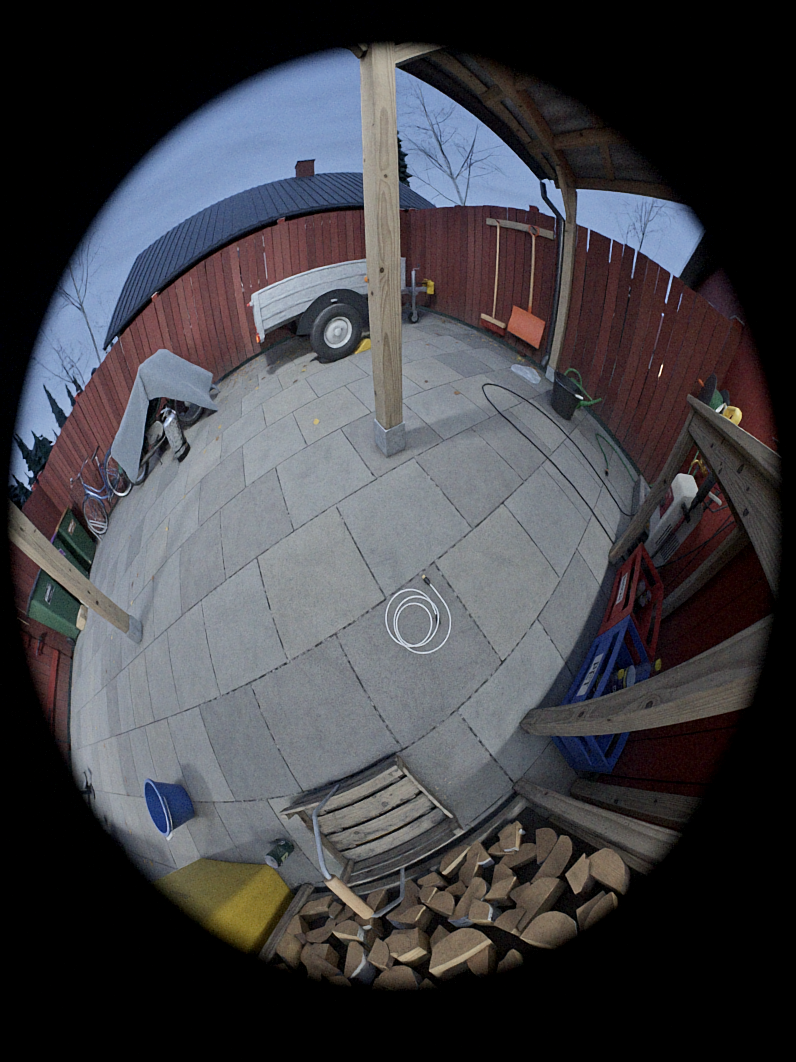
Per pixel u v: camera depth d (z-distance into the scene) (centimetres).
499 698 56.7
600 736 29.8
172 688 44.0
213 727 42.8
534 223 72.1
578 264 68.1
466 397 139.4
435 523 91.3
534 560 81.1
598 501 95.6
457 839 26.5
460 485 100.7
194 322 126.2
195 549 85.4
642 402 80.6
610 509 92.4
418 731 53.8
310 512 95.3
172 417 102.9
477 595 76.1
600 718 17.7
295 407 140.1
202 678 53.3
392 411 95.8
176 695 43.1
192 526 93.0
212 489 106.5
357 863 19.0
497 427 123.2
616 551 70.6
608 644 44.3
